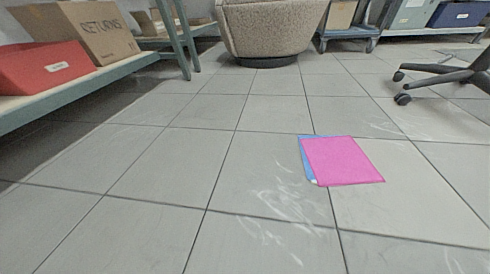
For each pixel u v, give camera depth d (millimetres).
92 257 329
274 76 1046
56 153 586
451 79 619
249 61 1165
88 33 673
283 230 346
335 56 1308
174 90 968
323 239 329
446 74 622
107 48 750
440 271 281
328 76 993
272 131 609
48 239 360
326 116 664
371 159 479
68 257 331
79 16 639
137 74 1257
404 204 373
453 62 1048
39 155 583
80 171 511
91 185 467
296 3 847
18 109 449
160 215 387
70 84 576
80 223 384
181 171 487
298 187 422
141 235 355
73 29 635
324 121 638
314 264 299
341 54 1342
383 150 503
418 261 293
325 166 461
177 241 342
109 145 603
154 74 1233
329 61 1218
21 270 319
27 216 405
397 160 470
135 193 438
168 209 397
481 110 632
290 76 1030
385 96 762
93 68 679
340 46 1552
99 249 339
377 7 1661
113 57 780
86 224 381
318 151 508
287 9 867
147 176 480
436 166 447
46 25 643
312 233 338
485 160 452
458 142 510
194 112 753
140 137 630
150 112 778
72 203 426
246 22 944
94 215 397
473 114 616
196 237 347
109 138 637
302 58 1323
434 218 346
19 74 483
